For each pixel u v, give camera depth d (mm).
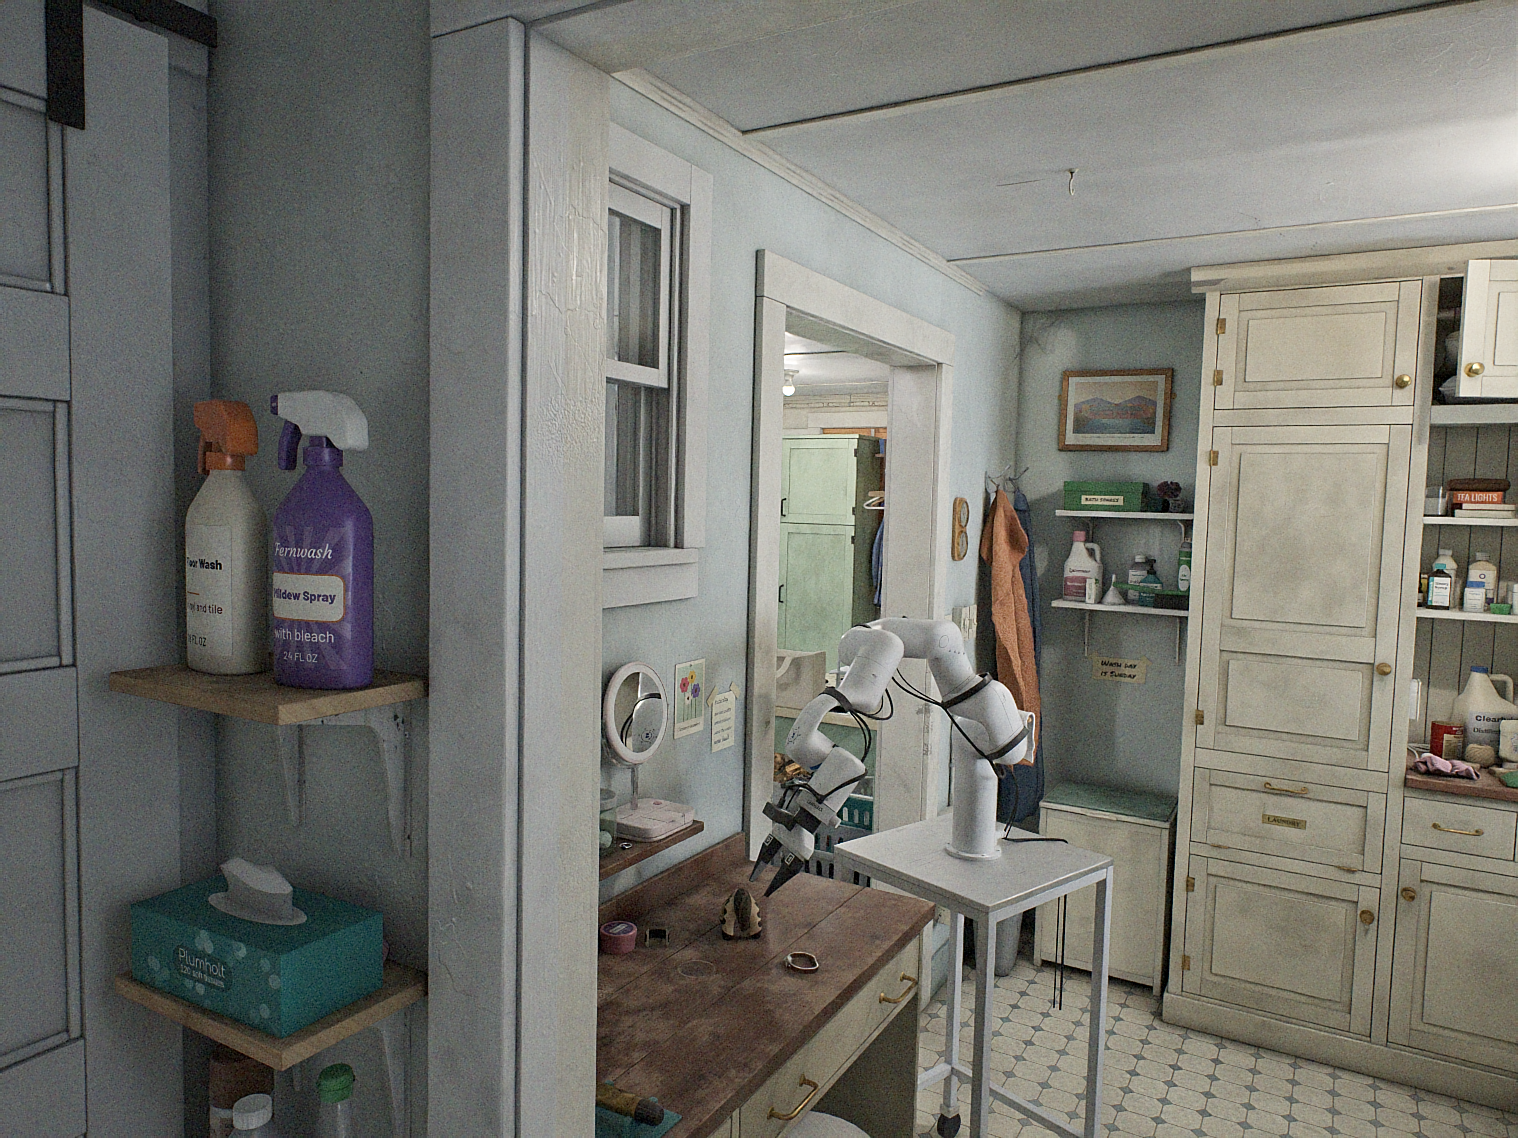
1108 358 3745
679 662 2011
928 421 3162
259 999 901
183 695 917
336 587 910
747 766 2252
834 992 1645
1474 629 3218
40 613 986
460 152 919
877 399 6898
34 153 959
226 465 987
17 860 981
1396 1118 2779
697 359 1974
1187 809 3212
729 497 2138
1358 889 2987
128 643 1047
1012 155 2152
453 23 915
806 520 6718
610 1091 1283
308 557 911
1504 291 2603
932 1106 2781
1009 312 3760
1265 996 3125
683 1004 1594
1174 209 2509
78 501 998
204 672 984
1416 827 2907
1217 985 3193
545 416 942
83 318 993
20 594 970
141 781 1066
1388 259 2846
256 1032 900
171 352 1068
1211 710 3163
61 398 980
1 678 950
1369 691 2955
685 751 2048
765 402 2206
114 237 1013
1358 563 2949
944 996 3404
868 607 6809
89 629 1013
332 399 910
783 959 1757
